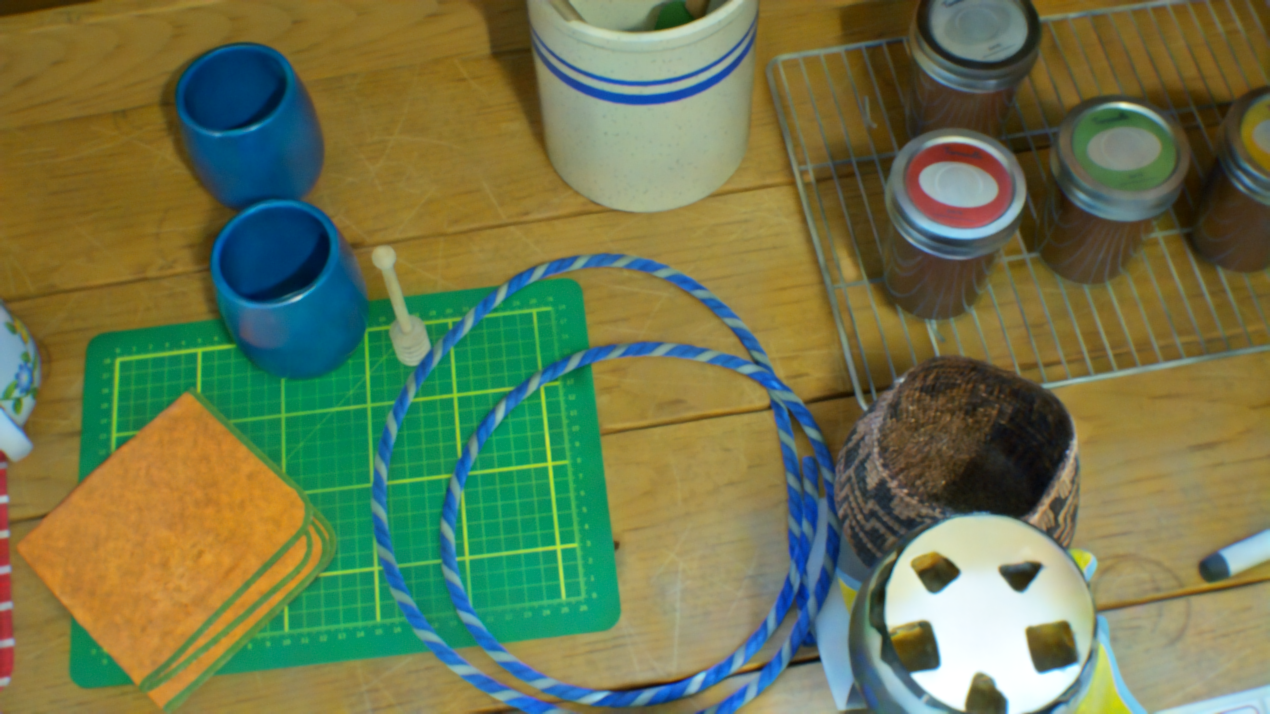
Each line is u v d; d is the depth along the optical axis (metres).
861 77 0.971
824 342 0.878
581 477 0.838
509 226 0.924
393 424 0.848
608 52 0.793
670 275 0.894
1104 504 0.824
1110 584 0.801
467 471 0.835
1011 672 0.606
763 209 0.924
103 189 0.946
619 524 0.827
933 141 0.802
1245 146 0.797
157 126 0.969
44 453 0.857
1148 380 0.860
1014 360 0.851
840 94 0.965
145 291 0.908
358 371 0.874
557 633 0.795
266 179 0.878
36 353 0.851
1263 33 0.962
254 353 0.826
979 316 0.883
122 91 0.958
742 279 0.900
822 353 0.874
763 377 0.851
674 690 0.773
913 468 0.833
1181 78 0.945
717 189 0.933
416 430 0.855
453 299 0.896
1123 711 0.765
